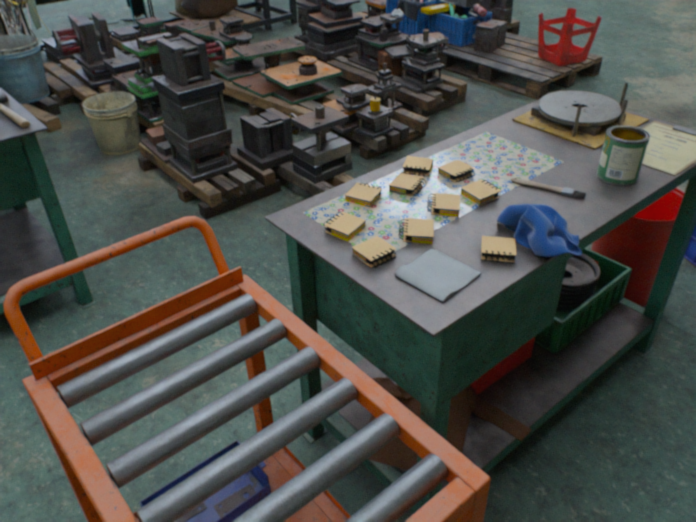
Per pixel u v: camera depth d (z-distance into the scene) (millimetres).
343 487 1933
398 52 4360
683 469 1970
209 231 1483
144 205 3344
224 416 1165
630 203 1632
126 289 2757
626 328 2240
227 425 2136
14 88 4250
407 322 1453
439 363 1327
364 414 1942
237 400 1183
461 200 1660
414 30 5203
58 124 4148
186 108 3032
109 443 2087
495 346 1600
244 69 4543
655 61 5013
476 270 1397
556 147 1906
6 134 2171
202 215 3233
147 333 1354
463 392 1989
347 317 1667
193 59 3041
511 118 2089
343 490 1925
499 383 2037
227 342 2469
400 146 3874
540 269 1454
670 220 2299
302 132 4069
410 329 1455
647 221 2308
